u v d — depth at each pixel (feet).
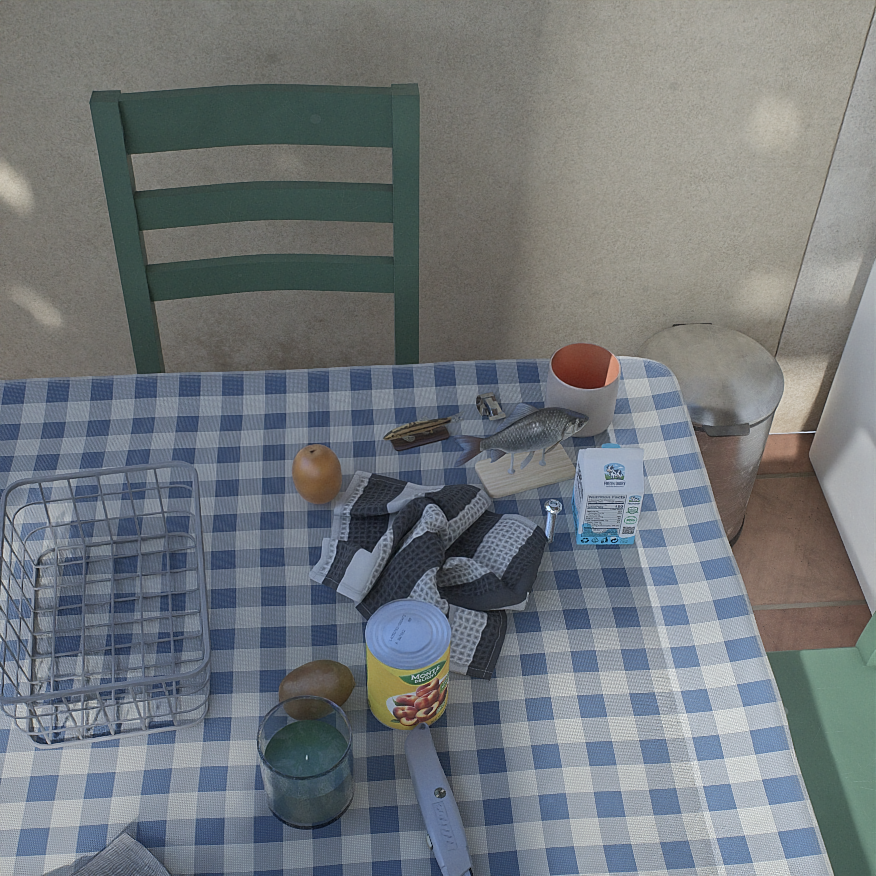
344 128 5.203
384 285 5.679
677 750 3.735
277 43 5.923
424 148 6.404
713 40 6.100
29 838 3.497
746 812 3.594
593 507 4.143
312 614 4.056
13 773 3.636
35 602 4.066
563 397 4.500
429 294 7.096
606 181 6.642
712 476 6.843
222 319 7.103
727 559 4.215
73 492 4.402
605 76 6.193
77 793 3.596
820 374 7.816
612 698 3.858
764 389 6.657
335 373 4.819
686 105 6.349
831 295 7.352
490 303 7.181
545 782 3.653
